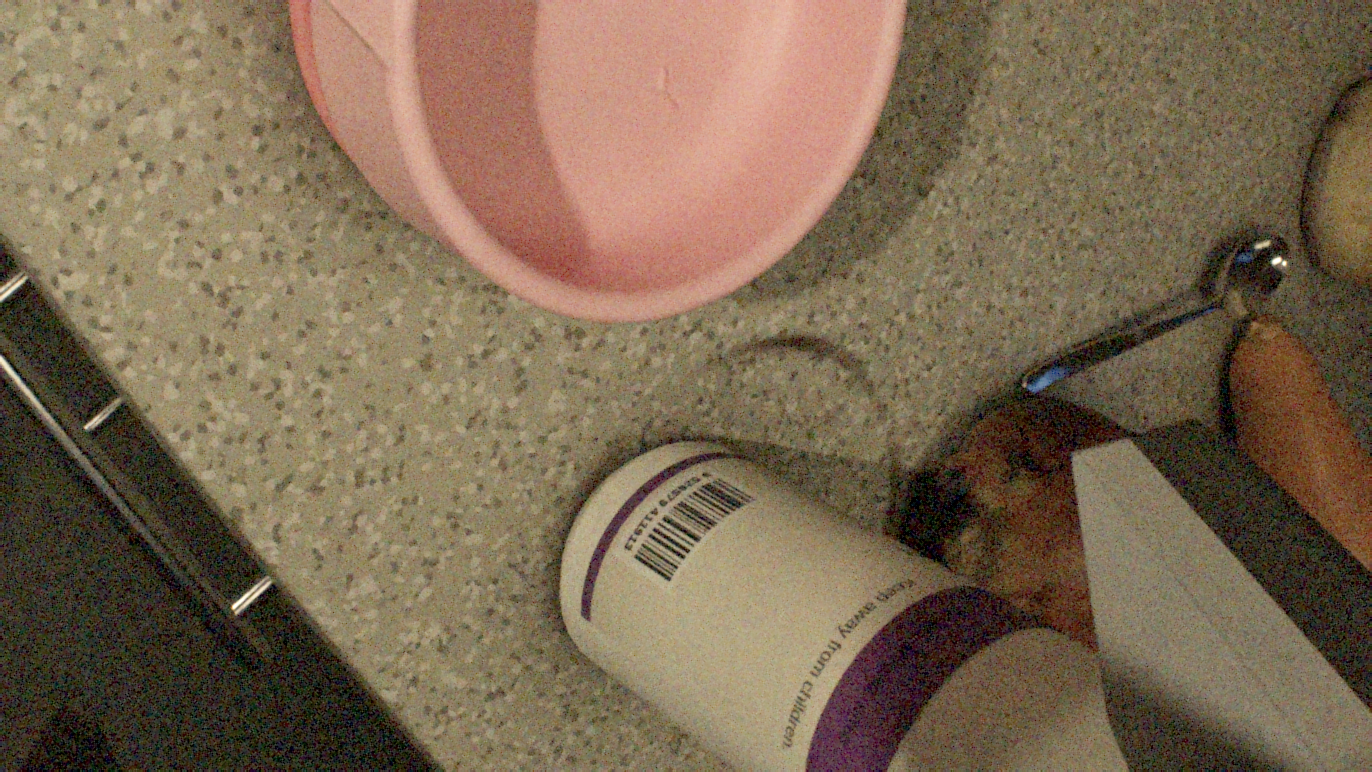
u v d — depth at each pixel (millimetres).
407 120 257
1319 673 58
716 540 350
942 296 445
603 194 328
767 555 341
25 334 1178
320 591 346
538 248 314
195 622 1358
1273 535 69
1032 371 481
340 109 281
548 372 366
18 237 278
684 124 335
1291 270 569
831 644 317
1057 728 282
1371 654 58
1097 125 466
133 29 279
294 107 305
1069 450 449
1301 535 68
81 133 279
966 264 448
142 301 298
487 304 350
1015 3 426
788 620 326
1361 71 560
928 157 423
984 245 450
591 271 310
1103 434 457
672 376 391
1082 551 437
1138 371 522
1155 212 500
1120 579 80
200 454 316
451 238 272
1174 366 536
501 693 389
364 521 347
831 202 324
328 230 319
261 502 329
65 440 413
